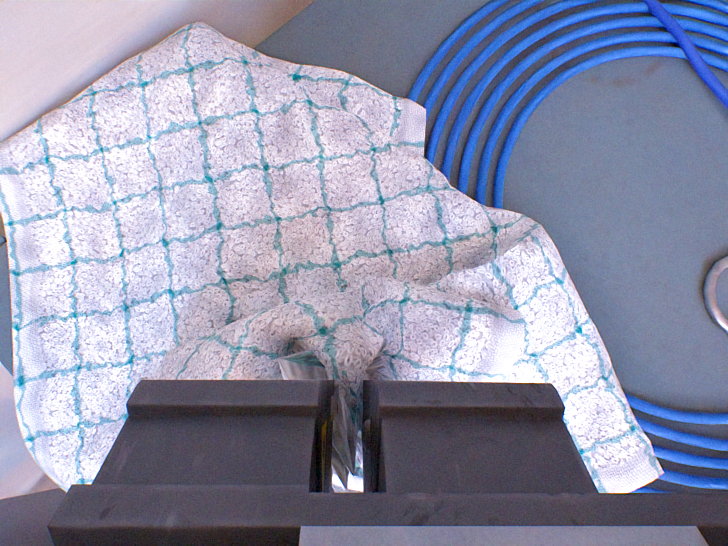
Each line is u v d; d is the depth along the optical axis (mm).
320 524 52
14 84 177
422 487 61
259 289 179
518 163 215
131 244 189
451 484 61
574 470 64
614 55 225
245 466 63
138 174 189
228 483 60
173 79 185
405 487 61
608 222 213
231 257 179
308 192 187
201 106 182
